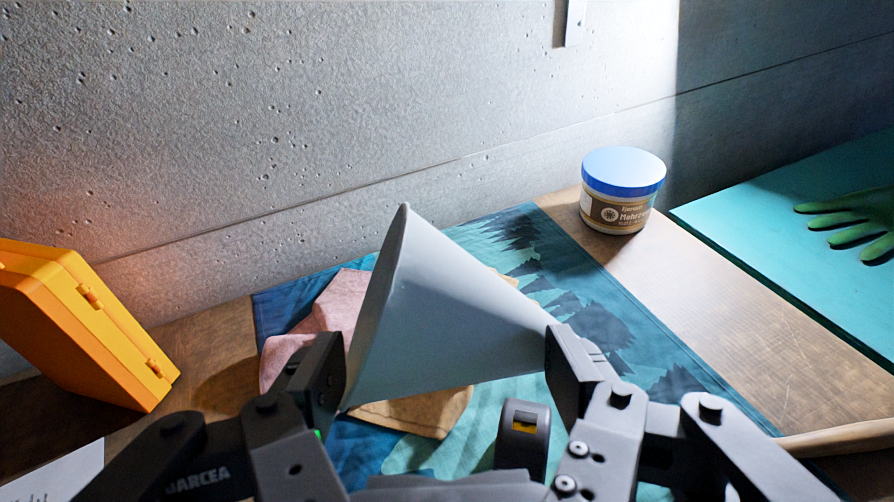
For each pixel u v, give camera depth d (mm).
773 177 680
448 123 512
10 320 345
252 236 488
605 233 571
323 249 538
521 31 483
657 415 104
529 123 562
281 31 386
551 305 482
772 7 628
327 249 541
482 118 528
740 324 448
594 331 452
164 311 495
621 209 535
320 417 118
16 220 384
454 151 538
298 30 391
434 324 124
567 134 600
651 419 103
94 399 430
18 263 319
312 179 480
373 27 416
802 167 696
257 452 80
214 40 369
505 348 140
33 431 408
